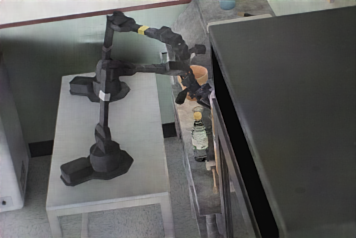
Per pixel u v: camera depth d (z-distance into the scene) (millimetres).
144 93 3530
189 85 3022
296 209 868
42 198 4247
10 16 4163
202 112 3341
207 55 3705
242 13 3816
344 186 897
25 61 4312
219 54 1242
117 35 4303
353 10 1344
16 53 4279
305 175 924
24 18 4180
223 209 1516
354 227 843
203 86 3017
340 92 1093
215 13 3896
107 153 2955
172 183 4255
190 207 4047
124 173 2966
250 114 1063
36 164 4559
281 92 1110
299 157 959
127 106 3436
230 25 1337
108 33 3342
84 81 3577
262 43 1261
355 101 1067
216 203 2758
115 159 2964
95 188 2899
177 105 3417
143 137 3190
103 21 4249
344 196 881
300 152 969
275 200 887
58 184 2946
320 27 1294
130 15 4252
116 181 2926
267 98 1098
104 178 2938
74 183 2926
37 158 4617
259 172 963
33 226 4032
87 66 4378
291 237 838
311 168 936
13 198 4068
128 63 2902
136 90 3563
